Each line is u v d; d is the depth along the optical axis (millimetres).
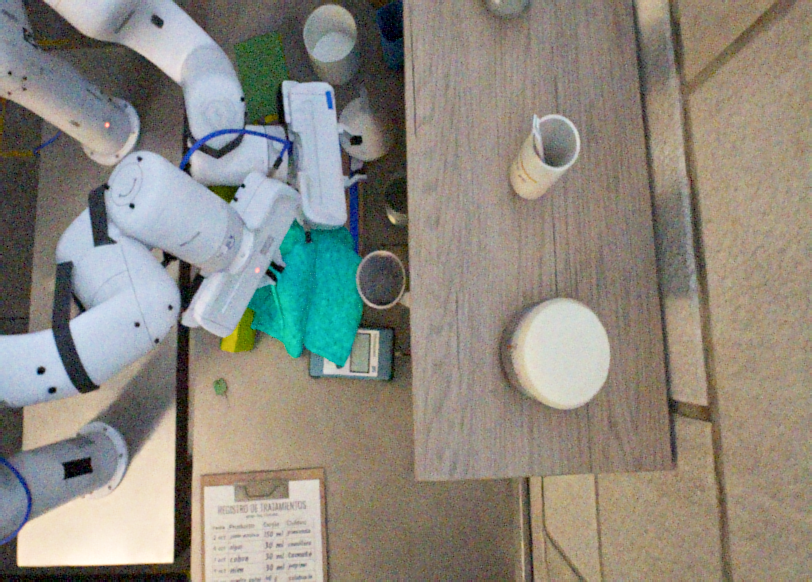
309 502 776
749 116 255
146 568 1588
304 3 886
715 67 287
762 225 248
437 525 778
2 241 1716
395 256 727
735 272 269
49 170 904
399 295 721
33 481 641
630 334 338
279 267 649
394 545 774
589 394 275
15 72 634
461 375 334
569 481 555
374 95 865
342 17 829
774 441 242
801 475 225
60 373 359
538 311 284
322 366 775
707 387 300
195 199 453
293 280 671
